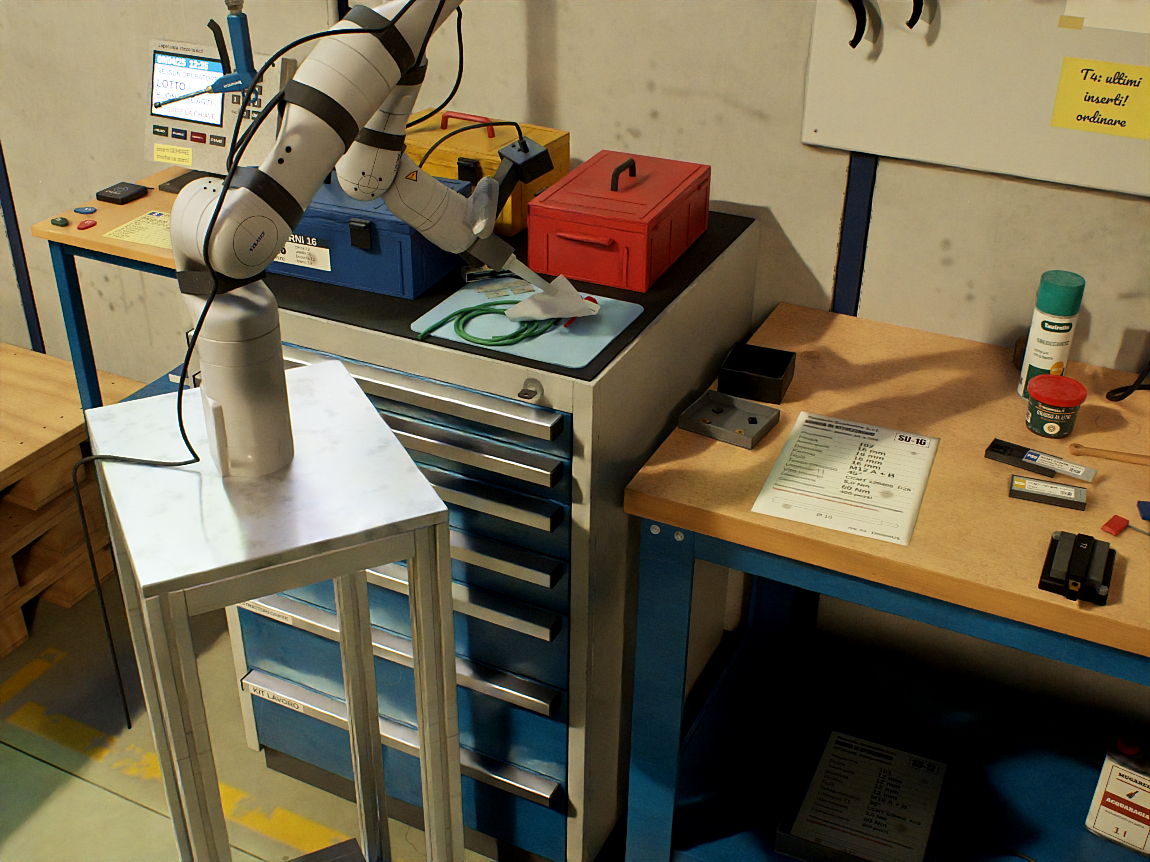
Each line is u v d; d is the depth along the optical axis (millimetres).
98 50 2747
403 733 2182
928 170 2067
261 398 1398
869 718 2288
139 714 2627
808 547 1654
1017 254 2065
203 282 1333
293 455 1478
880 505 1713
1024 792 2199
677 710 1919
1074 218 1998
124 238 2384
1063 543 1589
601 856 2295
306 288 1947
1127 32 1827
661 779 2003
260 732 2403
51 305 3203
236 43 1982
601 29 2209
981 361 2092
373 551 1371
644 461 1958
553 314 1823
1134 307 2019
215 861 1482
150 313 3052
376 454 1486
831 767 2239
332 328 1851
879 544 1635
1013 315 2114
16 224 3124
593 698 2000
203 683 2713
